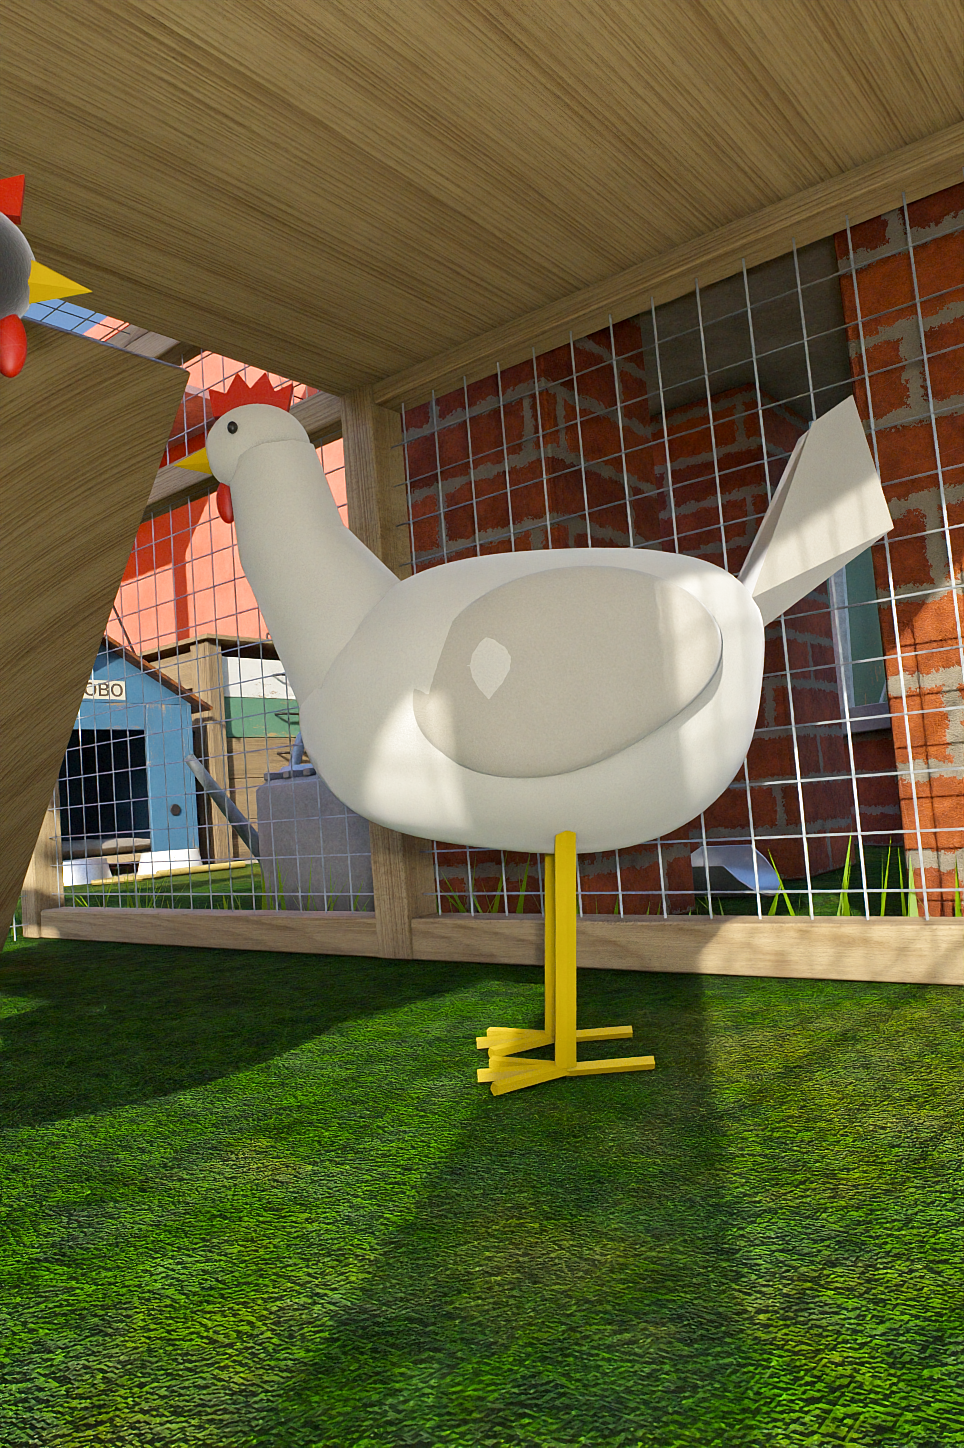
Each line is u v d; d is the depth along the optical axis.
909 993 0.631
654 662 0.478
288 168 0.638
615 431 1.110
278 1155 0.420
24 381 0.851
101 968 1.040
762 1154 0.378
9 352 0.357
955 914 0.758
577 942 0.822
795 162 0.671
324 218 0.697
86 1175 0.411
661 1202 0.342
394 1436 0.223
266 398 0.565
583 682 0.475
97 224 0.680
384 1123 0.454
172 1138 0.453
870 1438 0.208
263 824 1.488
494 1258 0.309
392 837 0.950
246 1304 0.290
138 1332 0.278
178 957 1.084
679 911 1.105
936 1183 0.337
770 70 0.580
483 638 0.479
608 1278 0.290
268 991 0.828
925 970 0.649
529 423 1.020
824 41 0.558
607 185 0.683
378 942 0.960
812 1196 0.336
